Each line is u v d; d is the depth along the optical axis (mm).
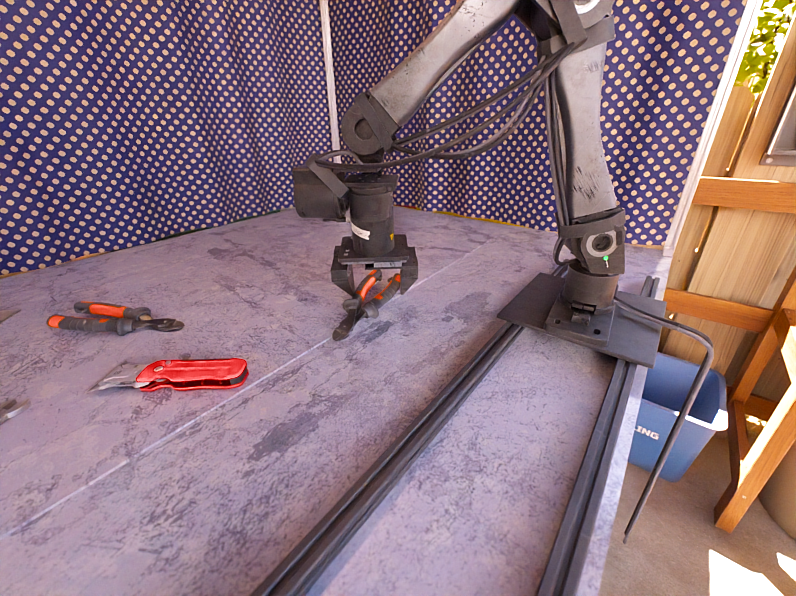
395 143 415
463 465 316
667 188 766
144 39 832
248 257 802
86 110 769
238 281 683
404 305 587
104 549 260
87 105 768
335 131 1278
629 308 489
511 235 913
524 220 978
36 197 748
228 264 765
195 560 252
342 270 507
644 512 1081
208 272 727
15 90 695
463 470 312
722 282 1259
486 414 369
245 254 820
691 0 642
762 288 1198
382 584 237
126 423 365
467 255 790
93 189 815
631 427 350
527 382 412
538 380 415
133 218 886
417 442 315
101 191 826
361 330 521
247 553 256
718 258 1243
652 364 396
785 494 1012
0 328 543
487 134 970
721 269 1248
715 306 1213
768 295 1229
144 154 891
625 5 702
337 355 467
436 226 993
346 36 1146
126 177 855
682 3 651
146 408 384
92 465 321
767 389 1323
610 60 746
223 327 532
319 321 541
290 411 379
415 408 379
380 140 416
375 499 275
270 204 1214
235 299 614
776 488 1041
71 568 249
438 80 392
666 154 741
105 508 288
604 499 285
